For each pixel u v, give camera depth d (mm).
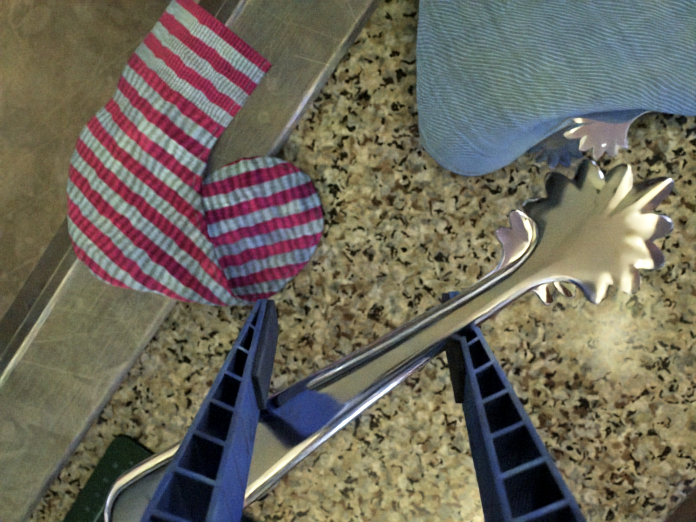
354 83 328
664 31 246
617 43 249
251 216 329
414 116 326
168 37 317
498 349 336
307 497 363
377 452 353
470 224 329
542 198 138
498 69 264
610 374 330
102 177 327
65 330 352
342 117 331
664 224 132
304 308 348
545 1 263
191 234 320
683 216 315
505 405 133
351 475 357
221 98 316
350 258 340
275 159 323
